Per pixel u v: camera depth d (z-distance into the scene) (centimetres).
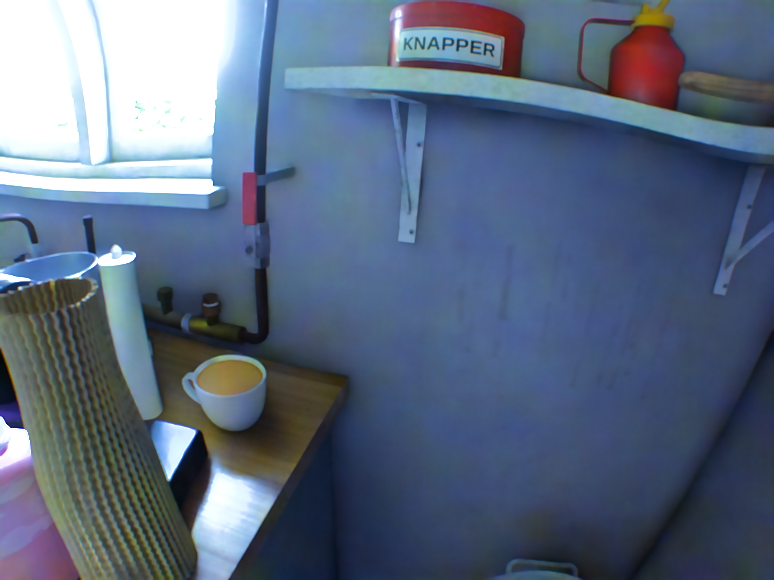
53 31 62.3
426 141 52.1
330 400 61.0
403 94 36.6
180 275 67.6
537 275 55.3
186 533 32.6
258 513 40.6
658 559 65.7
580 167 49.1
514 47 34.4
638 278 52.2
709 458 58.8
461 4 31.0
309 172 56.6
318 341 66.0
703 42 39.8
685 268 50.1
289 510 55.6
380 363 65.1
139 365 48.0
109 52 66.9
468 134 50.7
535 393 61.5
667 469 61.7
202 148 70.6
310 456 53.3
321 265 61.2
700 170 45.1
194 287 67.8
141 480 25.9
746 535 48.0
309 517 65.0
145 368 49.0
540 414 62.7
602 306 54.7
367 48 48.9
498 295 57.4
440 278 58.3
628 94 33.8
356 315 63.0
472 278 57.3
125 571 26.2
